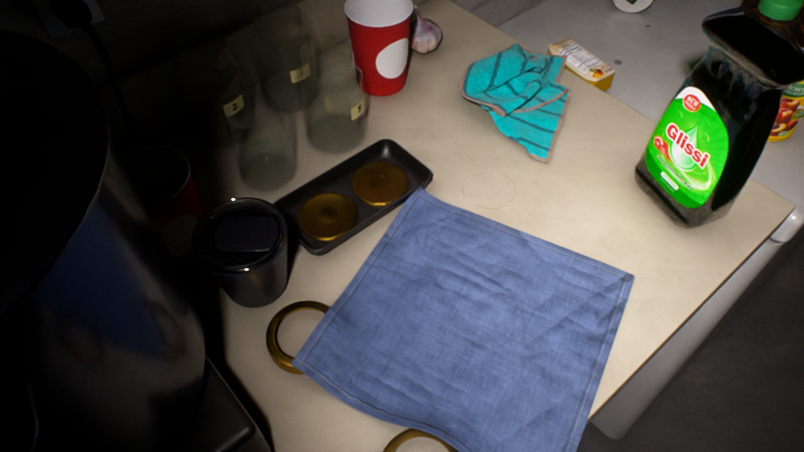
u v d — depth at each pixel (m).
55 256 0.272
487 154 0.755
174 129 0.789
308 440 0.532
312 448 0.527
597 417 1.352
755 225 0.680
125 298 0.345
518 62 0.808
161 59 0.736
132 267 0.352
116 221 0.333
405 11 0.786
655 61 0.922
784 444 1.394
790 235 0.749
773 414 1.438
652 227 0.680
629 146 0.762
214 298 0.625
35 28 0.624
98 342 0.326
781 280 1.678
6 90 0.328
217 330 0.601
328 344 0.569
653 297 0.622
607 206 0.700
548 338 0.591
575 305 0.615
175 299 0.427
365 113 0.806
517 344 0.588
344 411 0.548
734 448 1.389
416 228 0.679
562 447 0.525
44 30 0.631
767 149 0.799
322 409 0.549
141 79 0.724
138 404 0.380
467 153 0.757
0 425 0.287
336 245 0.655
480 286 0.629
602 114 0.801
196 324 0.482
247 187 0.723
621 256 0.655
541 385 0.561
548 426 0.536
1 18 0.597
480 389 0.559
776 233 0.757
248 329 0.602
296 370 0.564
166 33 0.724
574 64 0.859
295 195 0.692
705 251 0.658
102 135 0.321
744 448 1.389
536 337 0.592
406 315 0.609
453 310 0.612
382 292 0.626
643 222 0.684
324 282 0.636
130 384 0.366
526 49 0.894
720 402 1.458
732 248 0.660
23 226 0.274
